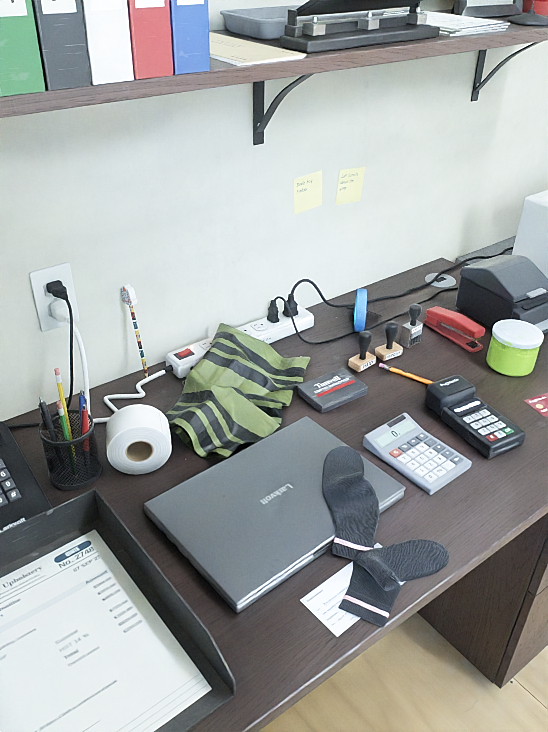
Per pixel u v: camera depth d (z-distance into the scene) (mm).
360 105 1371
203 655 815
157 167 1151
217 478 1038
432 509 1026
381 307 1545
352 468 1057
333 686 1550
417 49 1027
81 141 1049
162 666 798
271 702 772
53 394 1236
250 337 1330
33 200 1046
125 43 748
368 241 1583
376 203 1538
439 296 1594
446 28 1109
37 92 718
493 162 1743
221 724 751
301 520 970
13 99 706
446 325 1442
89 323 1212
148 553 946
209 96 1150
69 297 1157
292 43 945
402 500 1041
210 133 1185
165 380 1291
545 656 1623
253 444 1107
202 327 1385
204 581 909
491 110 1639
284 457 1080
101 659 805
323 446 1104
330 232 1489
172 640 826
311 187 1391
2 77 688
